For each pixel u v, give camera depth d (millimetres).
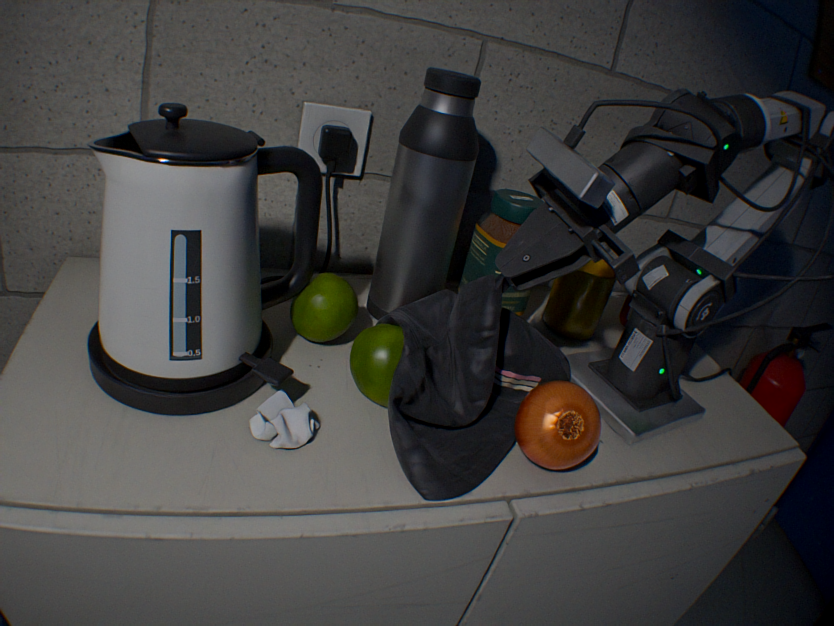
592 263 734
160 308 413
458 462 467
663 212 845
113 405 438
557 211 470
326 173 657
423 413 468
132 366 434
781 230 945
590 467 492
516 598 506
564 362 587
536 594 513
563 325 706
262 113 624
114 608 373
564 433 443
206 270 416
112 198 393
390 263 620
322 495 407
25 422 391
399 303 633
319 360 562
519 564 469
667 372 570
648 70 713
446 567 439
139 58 555
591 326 704
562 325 707
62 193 603
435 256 610
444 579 449
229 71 590
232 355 464
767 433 593
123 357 434
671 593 641
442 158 554
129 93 571
